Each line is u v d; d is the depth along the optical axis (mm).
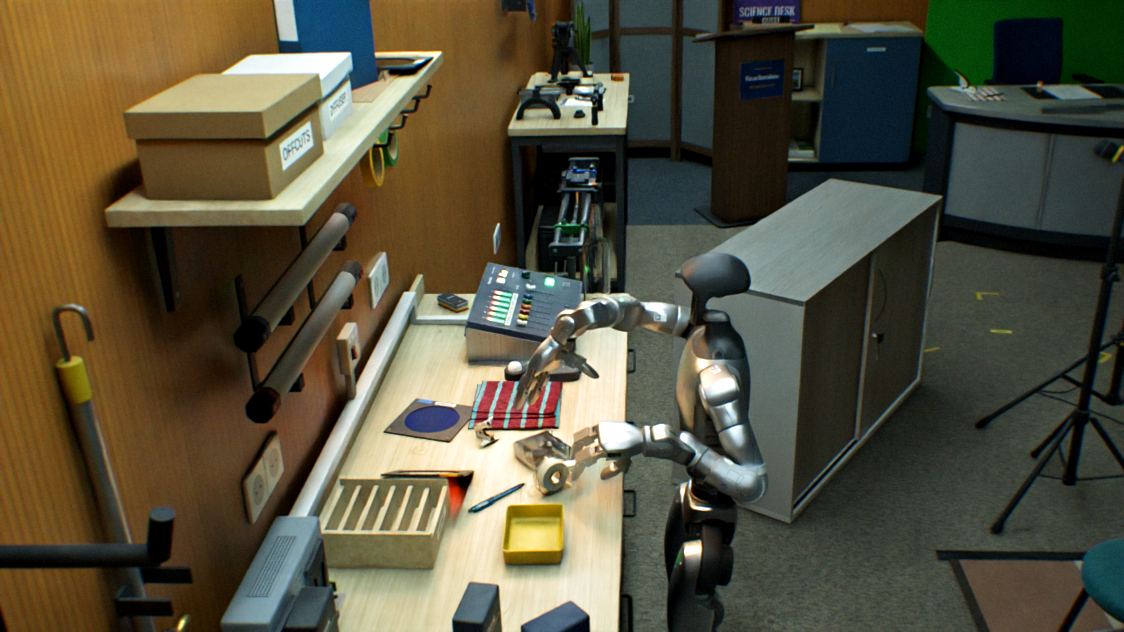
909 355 4288
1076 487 3744
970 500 3690
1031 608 3172
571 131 4993
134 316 1412
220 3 1700
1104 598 2468
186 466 1573
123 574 1337
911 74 6857
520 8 4855
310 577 1714
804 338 3318
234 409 1757
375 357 2560
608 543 2012
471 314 2713
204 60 1638
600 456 2059
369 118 1687
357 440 2380
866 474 3855
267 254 1912
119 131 1372
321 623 1581
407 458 2305
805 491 3719
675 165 7436
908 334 4214
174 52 1533
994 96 5724
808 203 4089
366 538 1936
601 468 2248
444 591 1897
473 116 4225
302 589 1637
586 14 6956
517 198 5157
